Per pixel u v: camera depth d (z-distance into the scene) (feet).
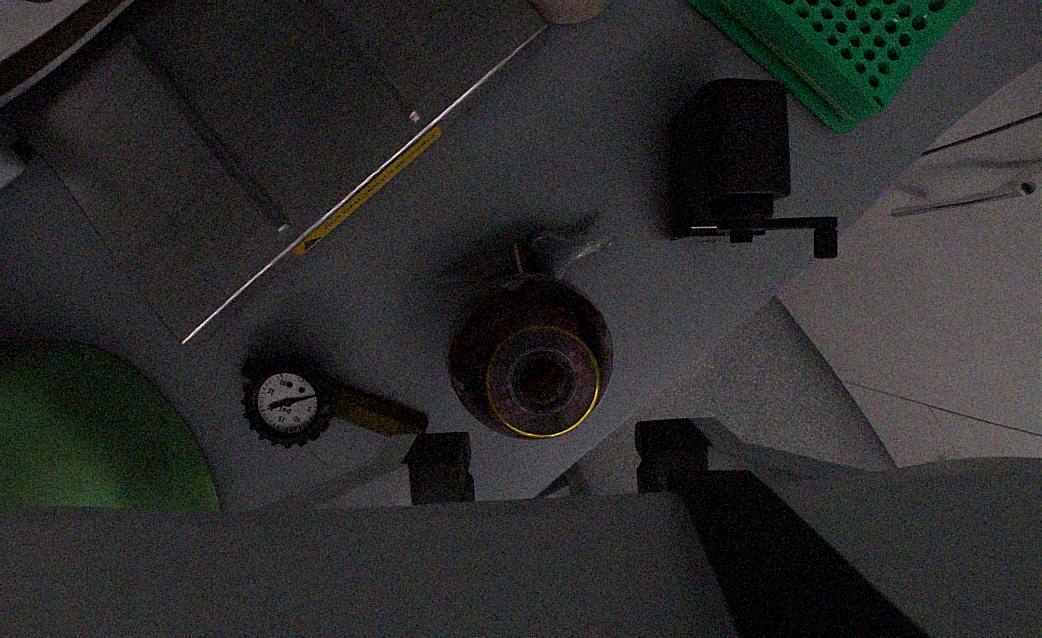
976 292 1.976
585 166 1.176
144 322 1.180
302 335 1.188
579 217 1.182
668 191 1.182
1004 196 1.452
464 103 1.078
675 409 4.218
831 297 3.165
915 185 1.907
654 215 1.185
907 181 1.935
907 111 1.179
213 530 0.166
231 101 1.046
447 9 1.042
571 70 1.163
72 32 1.027
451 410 1.204
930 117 1.181
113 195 1.052
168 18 1.031
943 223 1.898
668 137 1.175
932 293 2.248
